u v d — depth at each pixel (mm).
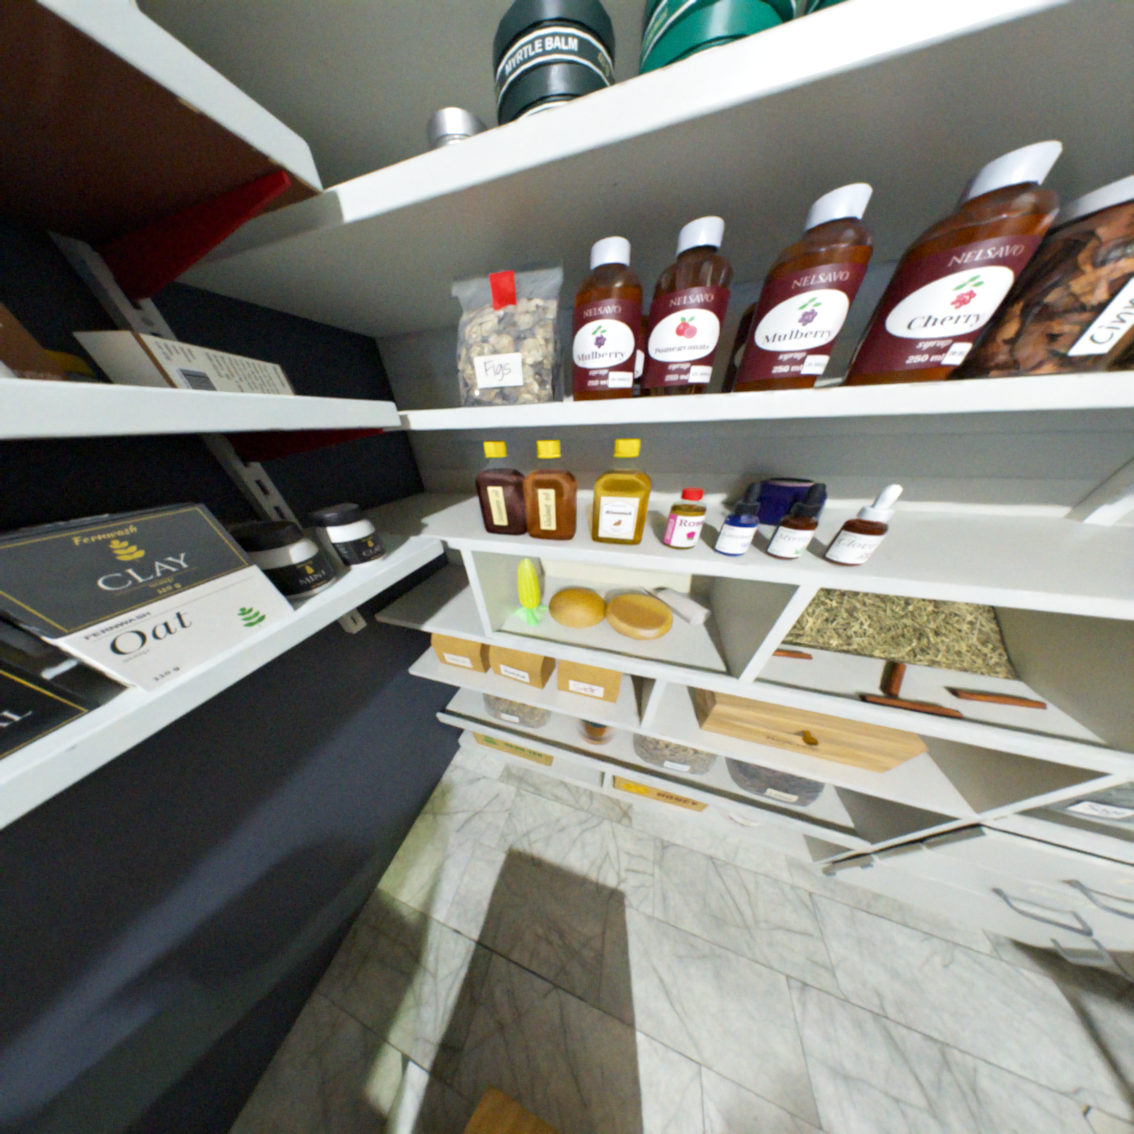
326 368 489
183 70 151
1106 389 181
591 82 186
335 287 350
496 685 731
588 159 191
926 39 136
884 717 396
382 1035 617
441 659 786
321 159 377
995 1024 606
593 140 181
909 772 526
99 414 144
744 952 697
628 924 742
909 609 509
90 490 299
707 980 664
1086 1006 621
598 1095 555
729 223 259
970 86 156
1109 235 170
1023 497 423
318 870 630
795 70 150
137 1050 401
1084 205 174
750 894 781
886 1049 586
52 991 326
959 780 498
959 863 535
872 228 274
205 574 196
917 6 133
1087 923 531
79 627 152
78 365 231
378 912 774
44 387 130
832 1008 628
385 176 218
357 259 294
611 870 832
